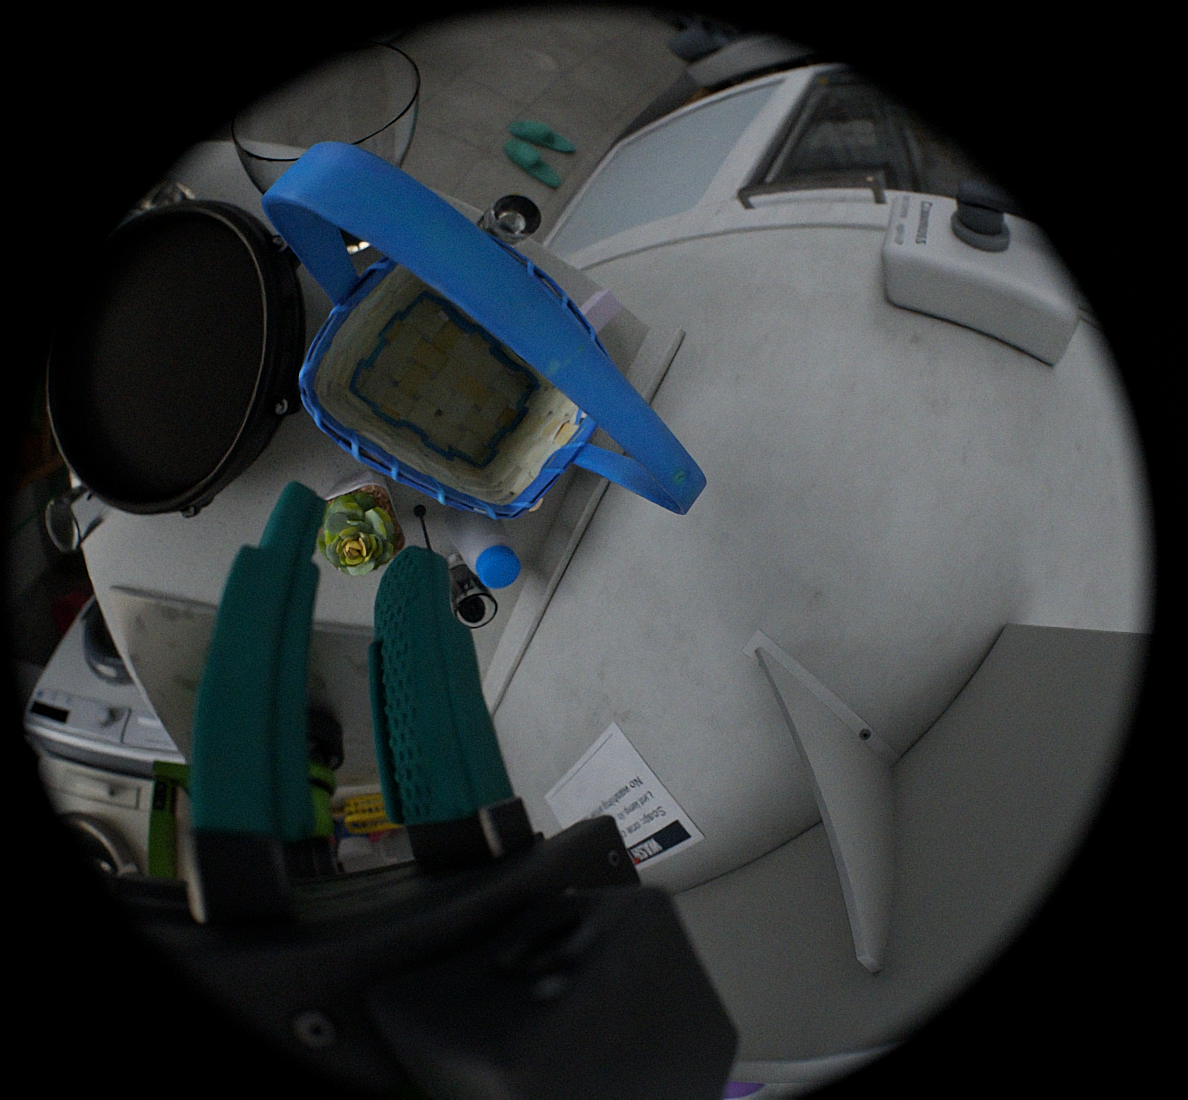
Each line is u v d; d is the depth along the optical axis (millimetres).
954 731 76
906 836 56
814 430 184
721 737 217
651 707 273
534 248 194
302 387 109
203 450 115
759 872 138
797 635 187
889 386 134
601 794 298
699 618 250
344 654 320
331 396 149
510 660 441
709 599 245
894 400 133
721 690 225
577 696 350
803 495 191
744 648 212
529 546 401
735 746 207
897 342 122
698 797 219
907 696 121
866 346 142
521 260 131
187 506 122
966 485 99
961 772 53
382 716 62
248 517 195
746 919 91
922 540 125
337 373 144
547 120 370
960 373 89
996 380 67
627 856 53
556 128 406
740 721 208
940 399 106
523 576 424
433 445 242
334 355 128
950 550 110
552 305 66
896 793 88
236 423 124
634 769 273
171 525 141
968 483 98
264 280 76
